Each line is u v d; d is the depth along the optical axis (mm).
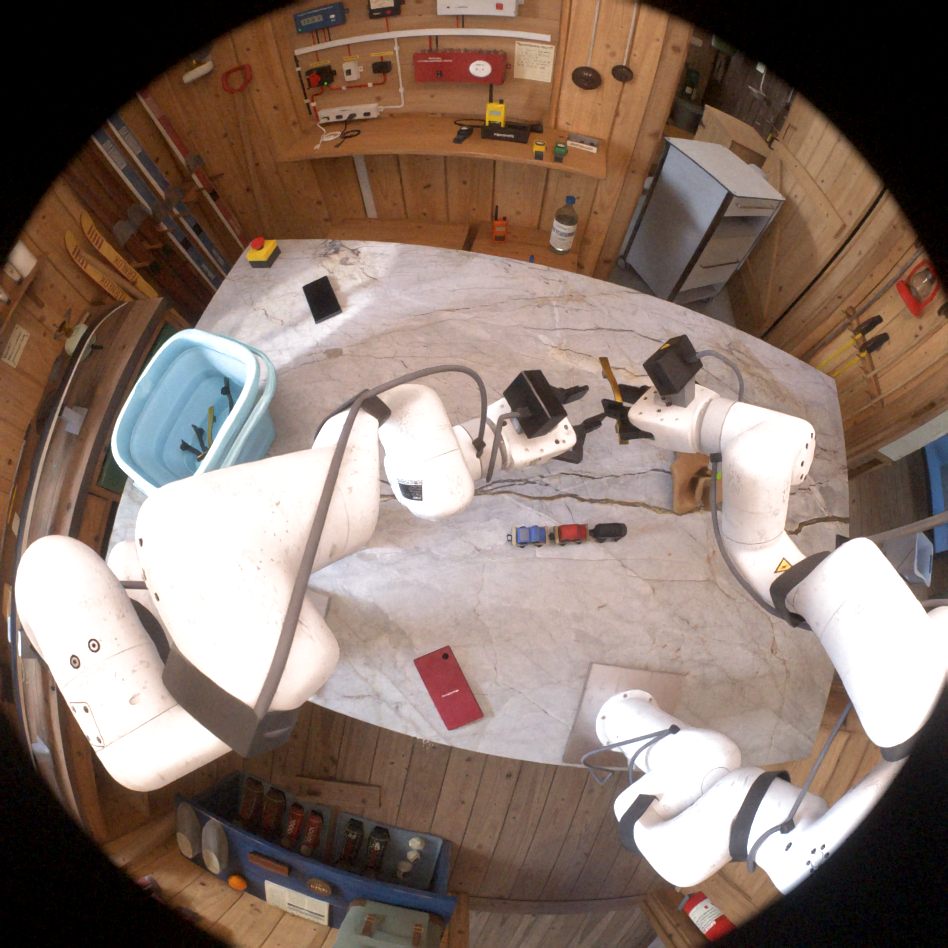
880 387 877
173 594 153
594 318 854
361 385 810
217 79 601
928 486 1350
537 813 1234
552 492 748
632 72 570
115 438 548
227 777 1164
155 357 591
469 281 882
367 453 288
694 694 640
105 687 132
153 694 157
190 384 689
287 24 434
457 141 810
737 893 556
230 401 735
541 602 696
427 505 391
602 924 999
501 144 820
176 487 174
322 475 246
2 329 439
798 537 715
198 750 138
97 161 510
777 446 291
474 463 481
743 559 346
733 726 614
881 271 724
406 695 654
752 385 814
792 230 1148
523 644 677
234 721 143
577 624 685
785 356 843
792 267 1214
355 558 719
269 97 758
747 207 1028
